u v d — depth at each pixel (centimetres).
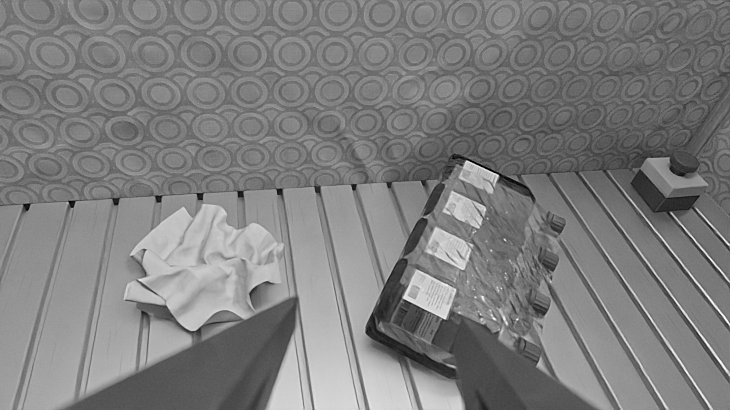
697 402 52.4
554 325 57.5
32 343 49.1
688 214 74.9
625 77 66.9
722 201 76.8
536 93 65.7
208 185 65.2
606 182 78.1
